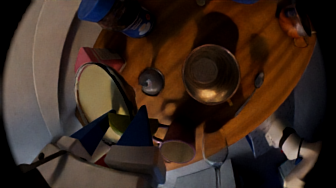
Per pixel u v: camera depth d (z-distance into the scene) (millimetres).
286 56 120
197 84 220
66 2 61
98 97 103
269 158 1046
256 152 390
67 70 243
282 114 282
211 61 203
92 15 78
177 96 253
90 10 69
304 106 536
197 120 258
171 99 260
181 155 220
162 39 217
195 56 197
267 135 334
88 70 96
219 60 185
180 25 194
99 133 71
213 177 1194
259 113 199
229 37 172
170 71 237
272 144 332
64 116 382
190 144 175
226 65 172
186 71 204
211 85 213
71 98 365
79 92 115
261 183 1298
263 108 191
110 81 90
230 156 1273
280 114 288
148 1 187
